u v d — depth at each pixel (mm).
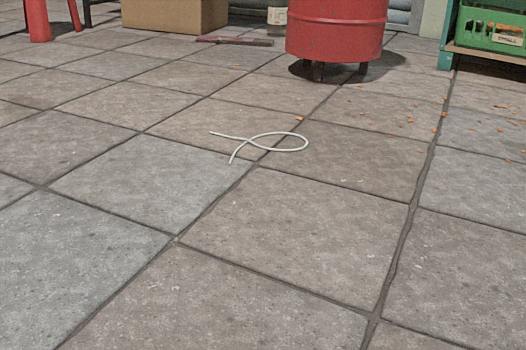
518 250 672
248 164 921
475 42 1465
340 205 787
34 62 1604
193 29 2017
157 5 2045
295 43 1392
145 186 837
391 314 562
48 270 631
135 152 966
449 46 1515
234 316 558
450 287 604
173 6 2013
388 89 1364
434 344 517
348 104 1241
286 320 554
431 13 2009
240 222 738
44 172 883
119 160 931
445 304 576
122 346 516
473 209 776
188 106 1232
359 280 618
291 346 519
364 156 956
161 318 554
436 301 581
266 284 609
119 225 728
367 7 1274
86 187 832
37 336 527
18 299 580
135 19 2125
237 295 590
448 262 651
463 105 1253
